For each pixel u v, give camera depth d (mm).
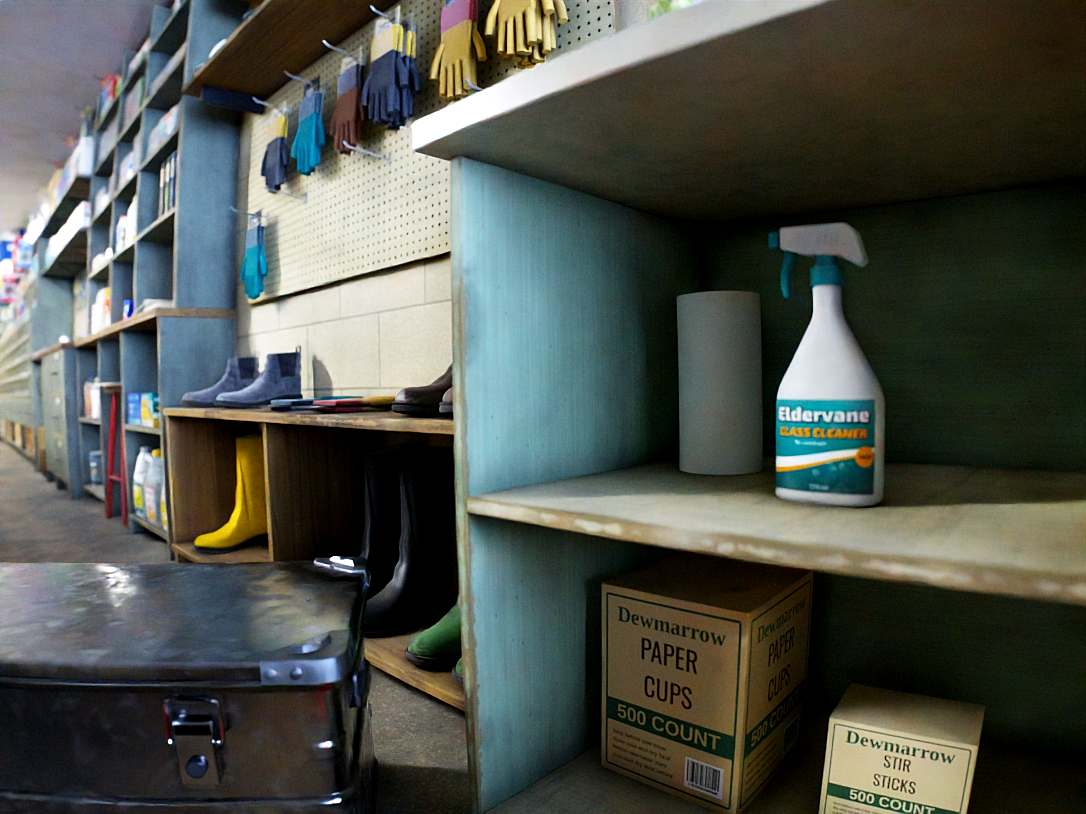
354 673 773
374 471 1532
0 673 556
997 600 783
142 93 2729
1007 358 771
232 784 615
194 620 716
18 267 5028
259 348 2275
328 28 1741
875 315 890
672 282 1009
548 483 789
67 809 573
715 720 711
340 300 1880
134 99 2809
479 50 1336
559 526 620
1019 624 763
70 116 4400
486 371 729
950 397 824
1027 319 750
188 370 2282
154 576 883
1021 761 721
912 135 604
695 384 835
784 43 441
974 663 802
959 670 816
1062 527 450
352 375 1848
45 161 5237
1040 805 625
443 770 995
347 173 1797
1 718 565
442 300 1564
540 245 789
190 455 2126
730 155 699
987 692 788
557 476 818
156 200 2685
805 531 500
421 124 667
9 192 5919
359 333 1815
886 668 888
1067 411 721
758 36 433
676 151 690
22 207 6490
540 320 791
